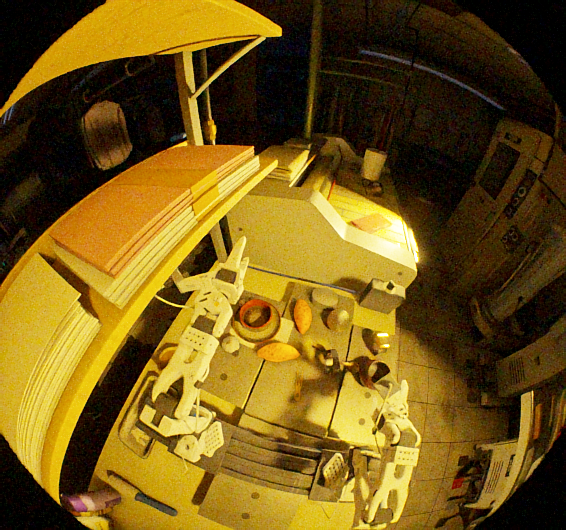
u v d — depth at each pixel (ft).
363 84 7.736
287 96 15.969
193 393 0.708
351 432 1.262
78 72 3.289
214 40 0.651
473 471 1.773
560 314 1.910
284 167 2.318
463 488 1.630
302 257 2.633
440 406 3.503
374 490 0.485
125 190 0.736
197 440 0.950
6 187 4.420
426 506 1.674
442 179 8.796
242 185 1.054
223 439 1.108
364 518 0.387
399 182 11.582
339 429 1.286
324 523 0.774
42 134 5.760
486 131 6.108
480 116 5.702
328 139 4.499
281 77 14.360
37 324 0.305
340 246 2.257
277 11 3.443
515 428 2.113
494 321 3.754
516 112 3.151
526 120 2.680
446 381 3.928
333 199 3.273
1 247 1.802
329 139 4.489
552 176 1.481
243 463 1.009
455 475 2.055
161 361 1.609
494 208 3.714
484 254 4.223
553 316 2.170
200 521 0.721
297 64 12.935
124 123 4.637
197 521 0.715
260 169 1.222
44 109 4.527
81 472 0.930
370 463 0.730
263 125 10.059
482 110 5.347
